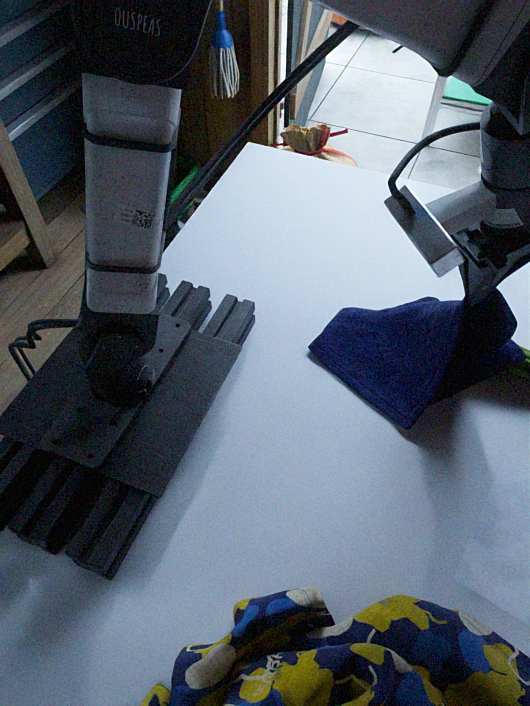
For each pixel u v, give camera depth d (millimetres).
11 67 1729
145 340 482
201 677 424
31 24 1709
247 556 520
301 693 405
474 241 490
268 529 535
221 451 587
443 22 317
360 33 3155
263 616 444
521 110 358
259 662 438
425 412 618
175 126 342
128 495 514
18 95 1786
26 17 1701
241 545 526
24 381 1672
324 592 500
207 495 557
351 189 871
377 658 416
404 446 591
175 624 484
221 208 841
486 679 442
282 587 503
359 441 595
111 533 492
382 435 599
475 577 509
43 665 466
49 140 1974
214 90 1817
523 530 536
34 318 1828
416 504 552
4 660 468
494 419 613
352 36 3132
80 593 500
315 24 2293
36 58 1804
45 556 520
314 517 543
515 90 350
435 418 613
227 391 634
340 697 417
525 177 416
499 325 579
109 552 482
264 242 794
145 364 550
